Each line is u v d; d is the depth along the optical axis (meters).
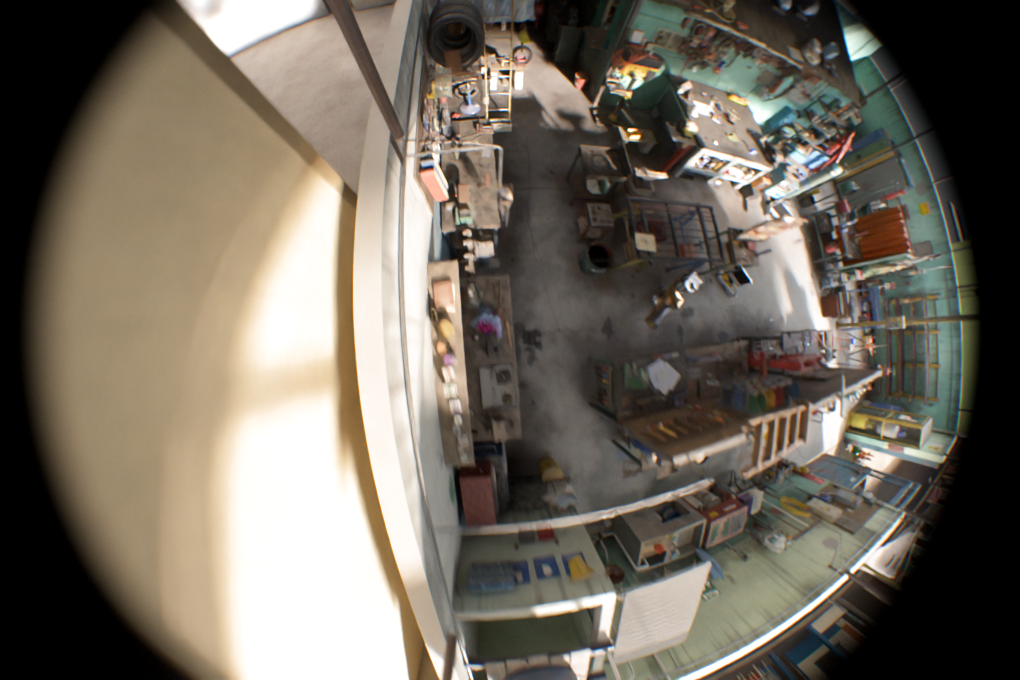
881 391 3.192
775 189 3.171
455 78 2.715
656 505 3.228
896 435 2.263
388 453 1.066
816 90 1.974
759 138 2.713
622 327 3.485
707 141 2.663
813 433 3.508
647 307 3.504
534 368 3.440
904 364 2.600
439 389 1.957
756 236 2.416
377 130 1.124
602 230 3.532
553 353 3.452
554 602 1.305
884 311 3.009
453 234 3.211
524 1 1.834
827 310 3.468
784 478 3.144
